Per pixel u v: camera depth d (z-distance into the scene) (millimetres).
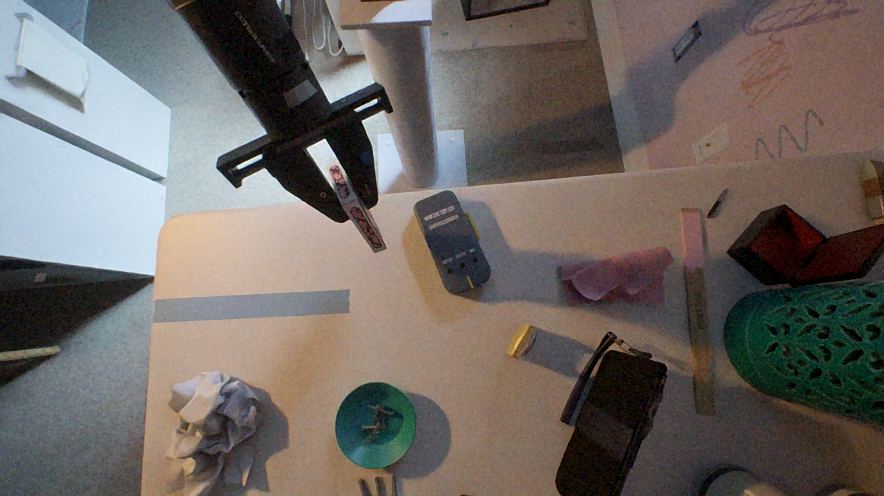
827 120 612
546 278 452
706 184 474
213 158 1285
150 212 1185
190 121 1313
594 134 1294
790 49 663
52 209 887
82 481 1086
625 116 1229
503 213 468
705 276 451
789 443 414
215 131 1305
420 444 416
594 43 1365
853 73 568
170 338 440
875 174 458
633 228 463
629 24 1174
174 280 454
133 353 1157
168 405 426
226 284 453
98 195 1010
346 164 274
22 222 821
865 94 555
